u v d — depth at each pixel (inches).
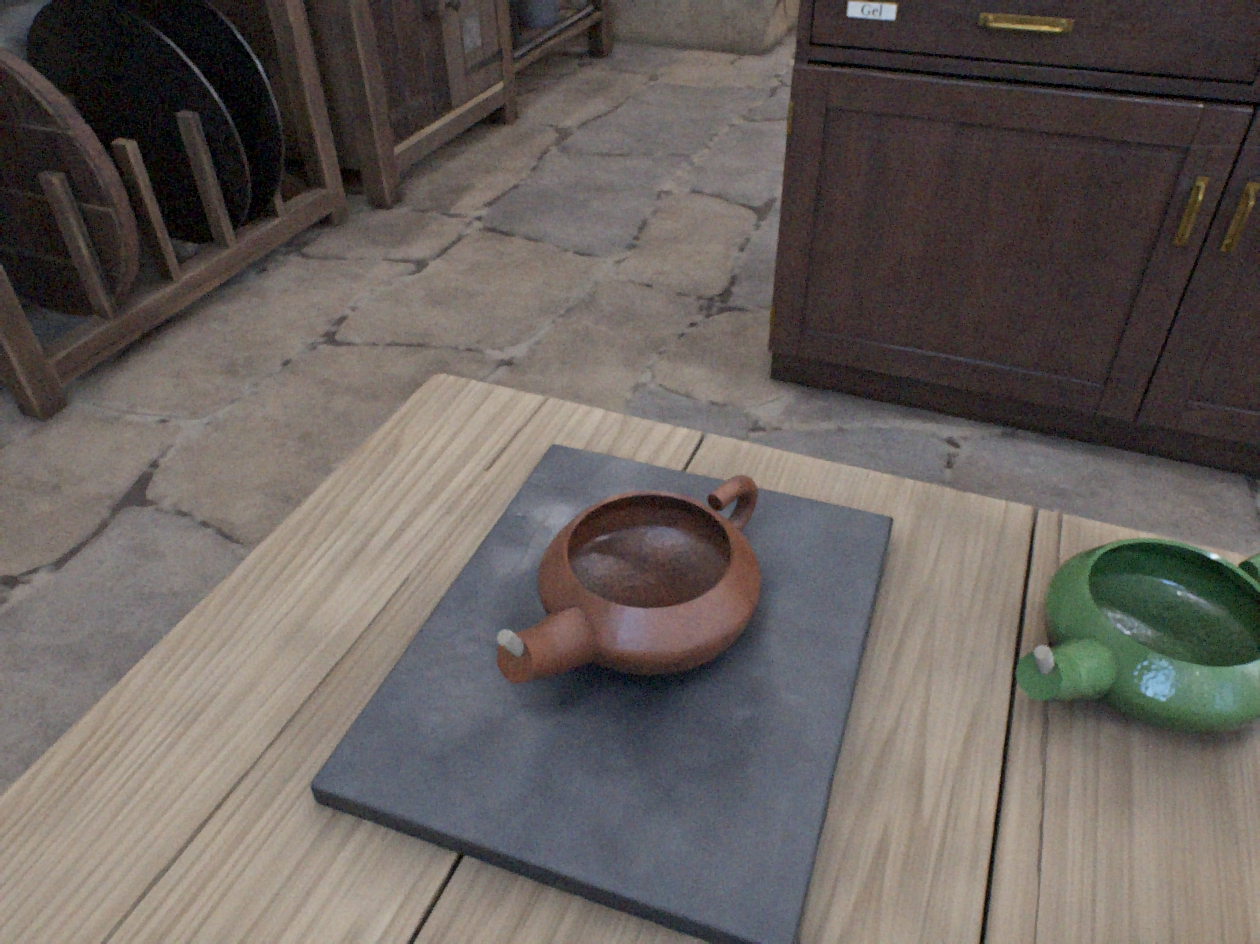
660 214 101.35
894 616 16.87
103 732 15.22
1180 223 56.81
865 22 57.63
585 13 136.93
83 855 13.61
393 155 101.75
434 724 14.67
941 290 65.10
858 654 15.62
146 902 13.06
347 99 96.96
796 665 15.45
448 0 104.47
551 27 130.09
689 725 14.58
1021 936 12.54
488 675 15.38
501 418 21.67
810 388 75.73
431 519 19.04
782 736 14.41
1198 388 62.43
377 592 17.50
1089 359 64.03
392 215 102.05
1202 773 14.38
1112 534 18.43
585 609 14.54
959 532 18.53
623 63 142.76
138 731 15.22
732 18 143.19
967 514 18.93
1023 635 16.54
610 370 78.16
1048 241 60.55
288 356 80.47
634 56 145.36
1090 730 14.99
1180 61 52.83
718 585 14.63
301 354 80.90
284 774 14.57
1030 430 70.65
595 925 12.72
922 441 70.15
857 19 57.70
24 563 61.54
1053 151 57.40
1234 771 14.40
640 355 79.88
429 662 15.61
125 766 14.73
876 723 15.13
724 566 16.54
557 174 110.01
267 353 80.75
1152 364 62.38
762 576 17.02
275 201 91.33
